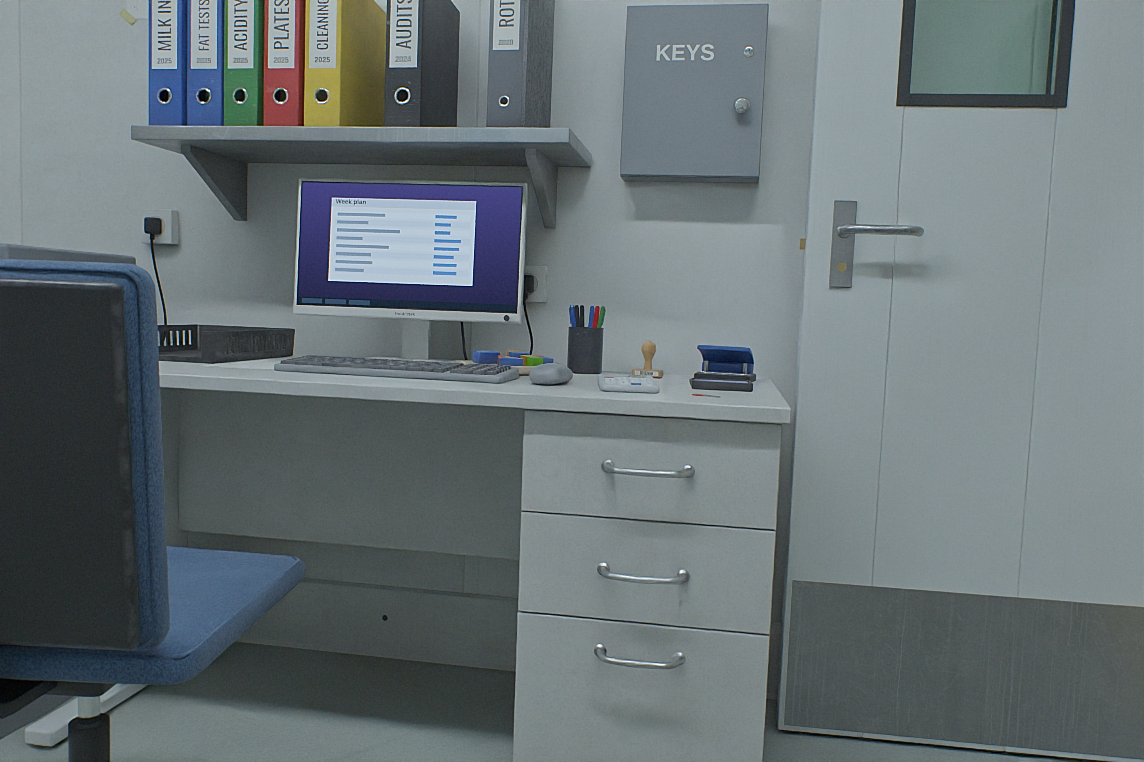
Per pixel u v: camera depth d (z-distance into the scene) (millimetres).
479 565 2170
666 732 1454
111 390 923
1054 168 1718
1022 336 1749
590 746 1477
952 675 1815
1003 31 1888
